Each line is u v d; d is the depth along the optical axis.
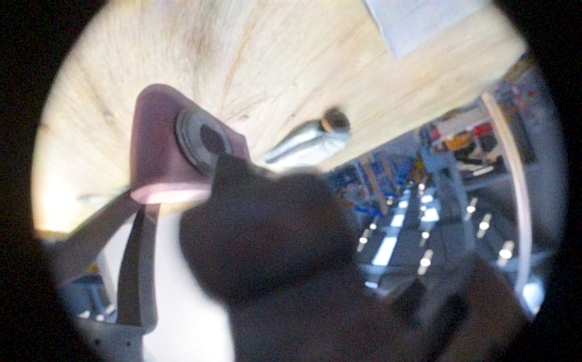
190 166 0.053
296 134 0.259
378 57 0.121
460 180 5.510
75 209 0.111
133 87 0.060
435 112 0.366
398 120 0.365
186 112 0.053
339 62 0.123
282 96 0.157
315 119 0.241
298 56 0.105
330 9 0.064
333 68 0.131
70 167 0.059
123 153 0.110
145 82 0.064
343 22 0.076
